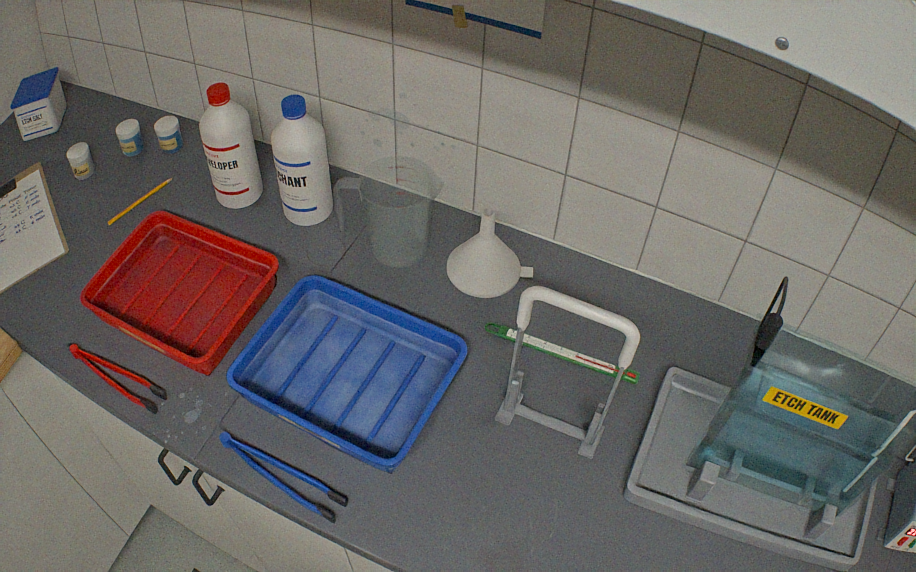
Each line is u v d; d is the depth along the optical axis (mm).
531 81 1021
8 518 1135
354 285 1160
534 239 1237
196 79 1336
